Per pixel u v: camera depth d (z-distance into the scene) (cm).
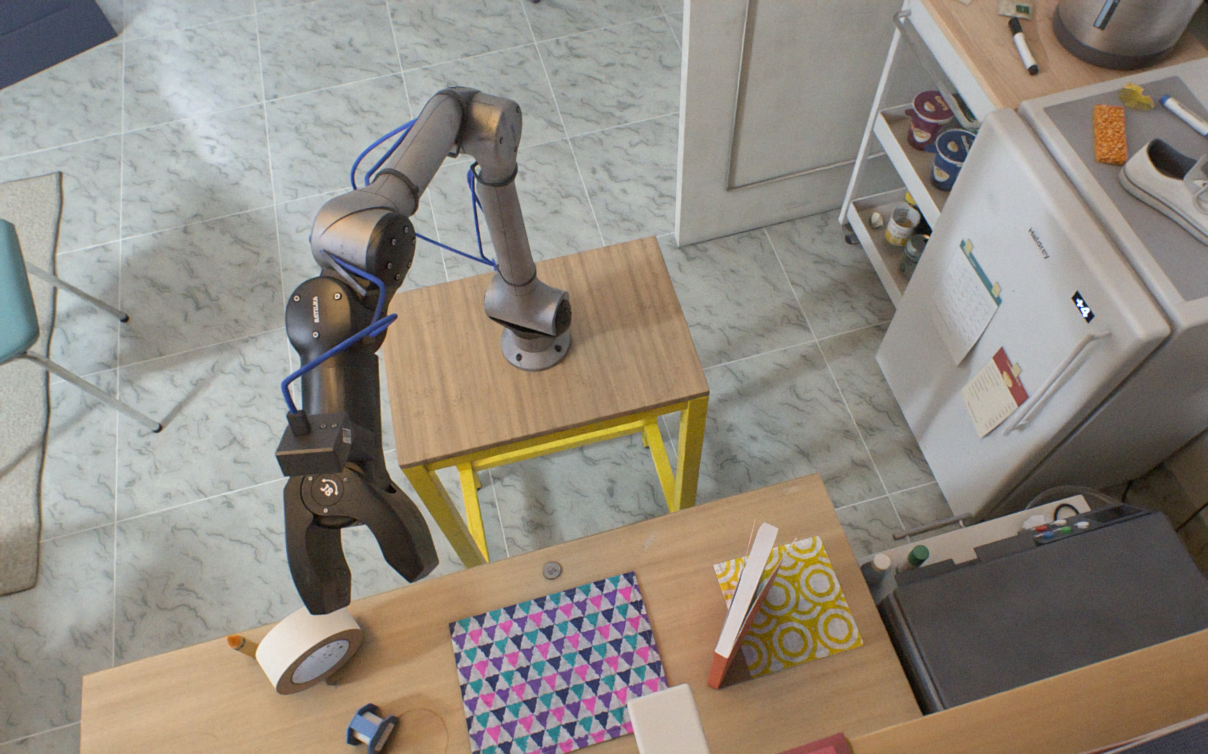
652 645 108.4
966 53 150.7
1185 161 124.1
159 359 221.4
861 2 175.5
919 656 106.2
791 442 202.8
